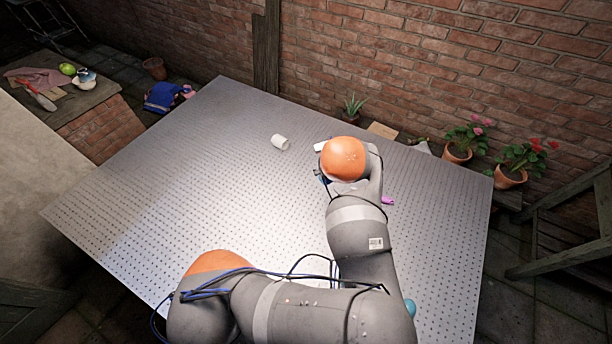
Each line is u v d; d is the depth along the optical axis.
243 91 1.696
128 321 1.538
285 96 2.324
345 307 0.361
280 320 0.430
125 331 1.507
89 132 1.572
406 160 1.340
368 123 1.933
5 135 1.105
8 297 1.233
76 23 3.528
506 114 1.431
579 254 1.225
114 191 1.224
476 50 1.286
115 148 1.760
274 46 1.825
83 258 1.685
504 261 1.753
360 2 1.404
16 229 1.286
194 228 1.110
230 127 1.489
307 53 1.845
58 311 1.505
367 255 0.464
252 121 1.520
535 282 1.673
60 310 1.514
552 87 1.231
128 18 2.756
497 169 1.505
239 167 1.311
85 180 1.262
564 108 1.267
